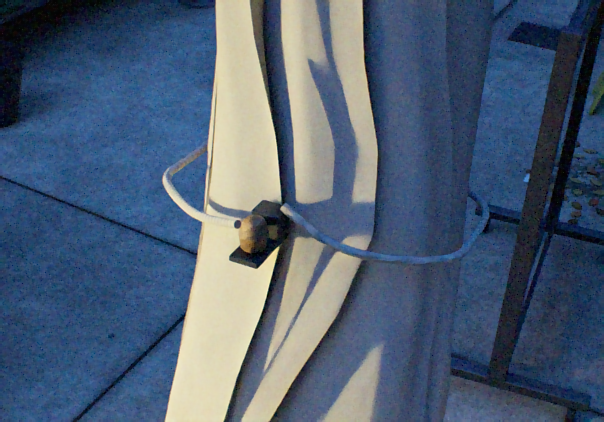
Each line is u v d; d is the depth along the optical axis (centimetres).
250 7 96.6
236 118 101.7
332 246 100.4
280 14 97.3
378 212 103.9
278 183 101.9
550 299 365.1
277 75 100.1
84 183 400.6
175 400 119.6
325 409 113.1
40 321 328.9
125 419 296.1
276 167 101.4
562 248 393.8
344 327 109.4
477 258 382.6
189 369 116.0
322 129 99.2
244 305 108.9
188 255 366.9
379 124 99.7
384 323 109.0
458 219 114.9
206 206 120.7
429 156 102.2
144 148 427.8
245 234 98.4
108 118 446.7
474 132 111.5
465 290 364.9
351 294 107.9
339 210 103.1
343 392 111.9
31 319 329.3
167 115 454.1
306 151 99.9
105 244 367.7
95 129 437.5
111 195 395.2
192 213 105.9
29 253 358.9
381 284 107.3
